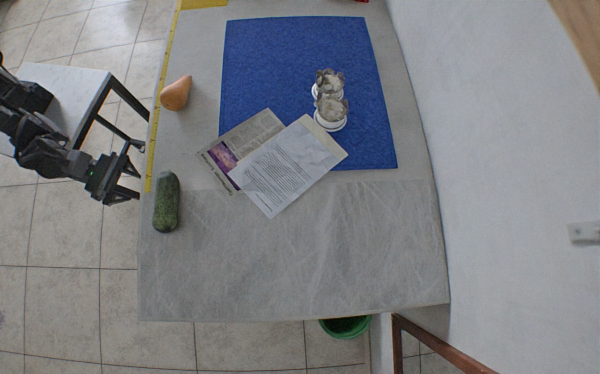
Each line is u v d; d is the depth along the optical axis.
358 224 0.549
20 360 1.118
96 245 1.297
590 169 0.224
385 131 0.600
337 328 1.062
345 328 1.058
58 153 0.367
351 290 0.517
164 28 1.670
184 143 0.590
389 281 0.521
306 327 1.225
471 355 0.430
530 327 0.303
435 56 0.515
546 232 0.287
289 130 0.594
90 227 1.320
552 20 0.239
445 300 0.514
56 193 1.364
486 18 0.346
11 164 1.406
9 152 0.545
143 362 1.157
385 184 0.571
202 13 0.696
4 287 1.216
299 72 0.637
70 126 0.563
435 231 0.547
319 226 0.547
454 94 0.471
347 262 0.530
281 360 1.182
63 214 1.334
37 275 1.243
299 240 0.540
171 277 0.516
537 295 0.297
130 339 1.184
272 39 0.664
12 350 1.129
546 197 0.286
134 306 1.227
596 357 0.205
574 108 0.235
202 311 0.501
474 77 0.404
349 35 0.673
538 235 0.300
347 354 1.193
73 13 1.742
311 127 0.596
